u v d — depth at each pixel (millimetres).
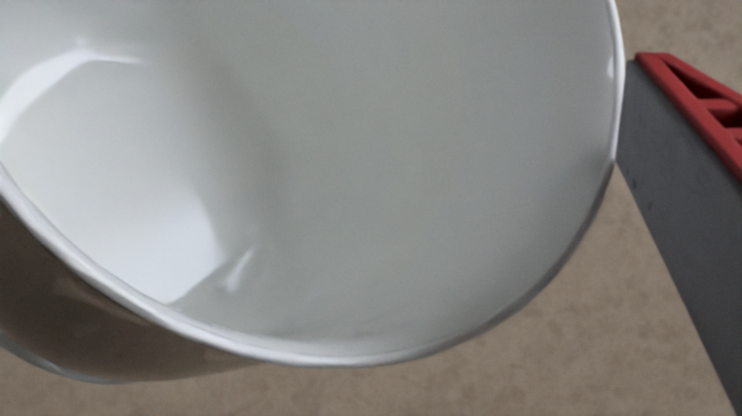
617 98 162
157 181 205
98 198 200
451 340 141
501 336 519
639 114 145
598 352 521
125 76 208
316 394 517
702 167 124
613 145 159
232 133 213
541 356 520
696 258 126
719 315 120
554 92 169
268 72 214
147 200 204
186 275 203
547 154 165
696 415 526
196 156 209
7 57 198
